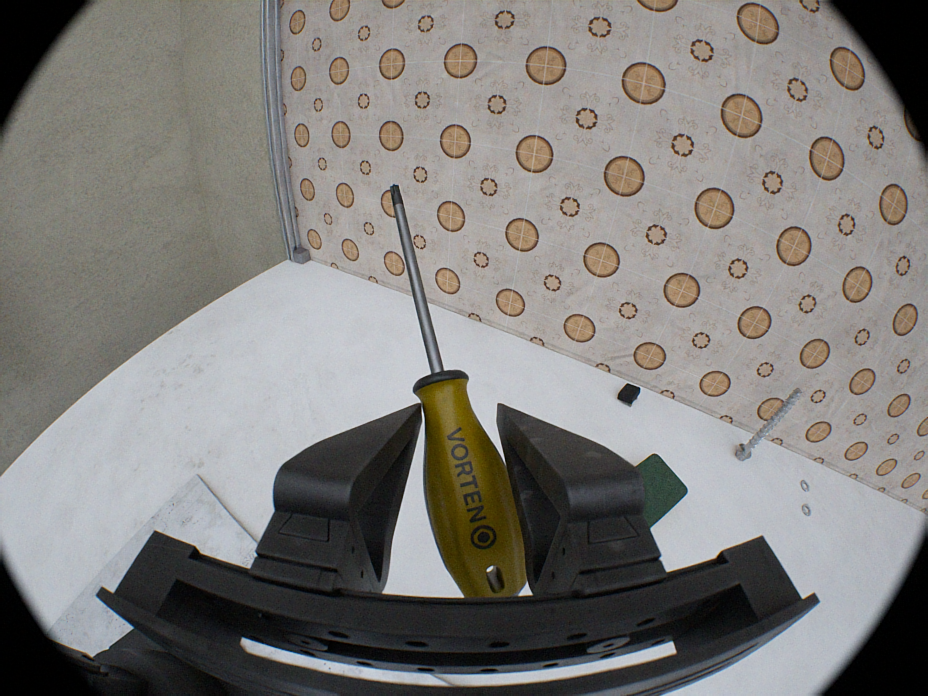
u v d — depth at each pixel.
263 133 0.729
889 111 0.096
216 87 0.721
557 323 0.492
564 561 0.064
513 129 0.363
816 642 0.140
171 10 0.552
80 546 0.188
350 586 0.061
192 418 0.367
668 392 0.450
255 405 0.398
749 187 0.256
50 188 0.517
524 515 0.099
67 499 0.222
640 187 0.328
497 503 0.116
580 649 0.056
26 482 0.203
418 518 0.311
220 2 0.510
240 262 1.211
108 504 0.243
